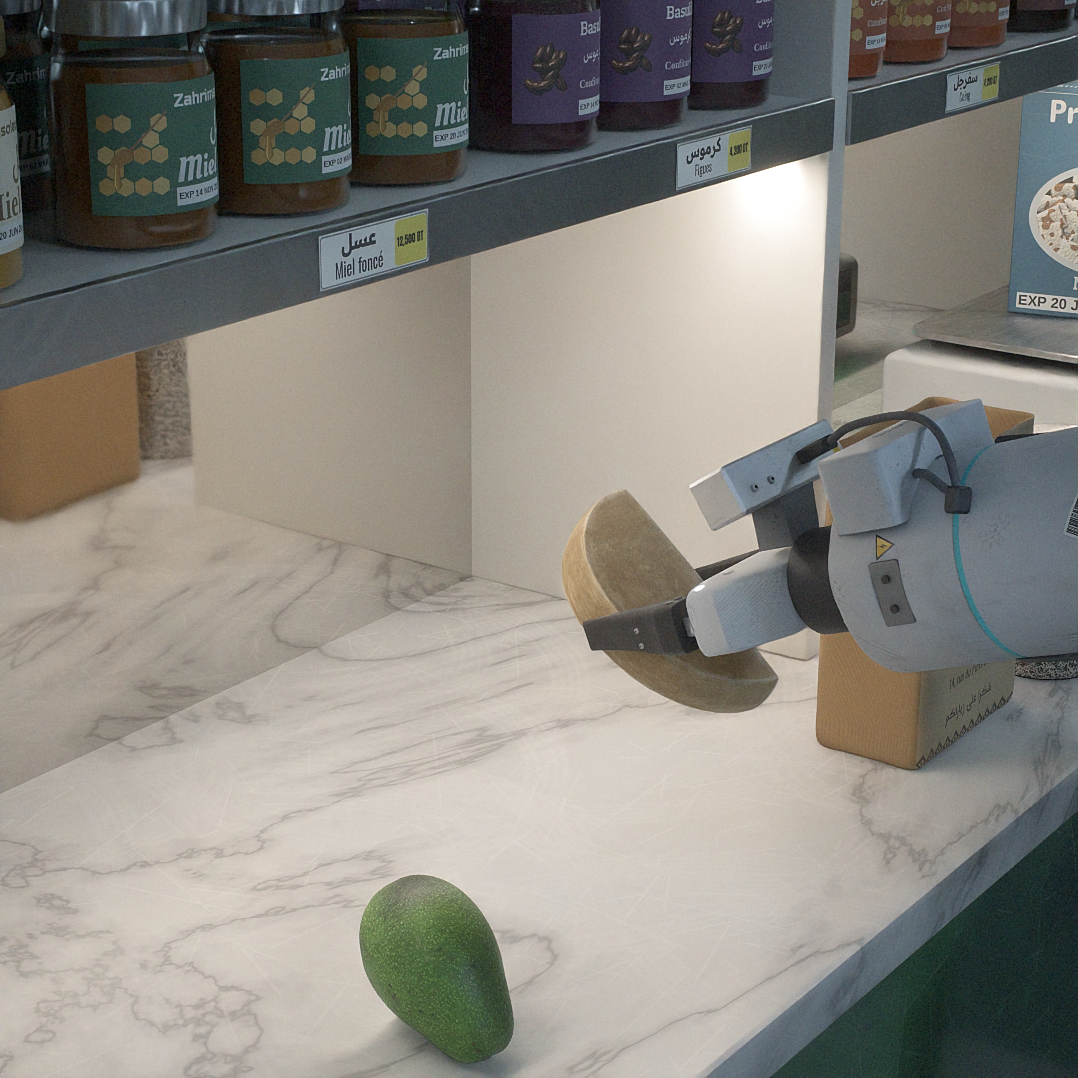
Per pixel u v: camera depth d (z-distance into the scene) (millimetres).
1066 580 1011
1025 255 2137
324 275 1156
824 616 1136
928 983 1458
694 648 1158
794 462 1155
